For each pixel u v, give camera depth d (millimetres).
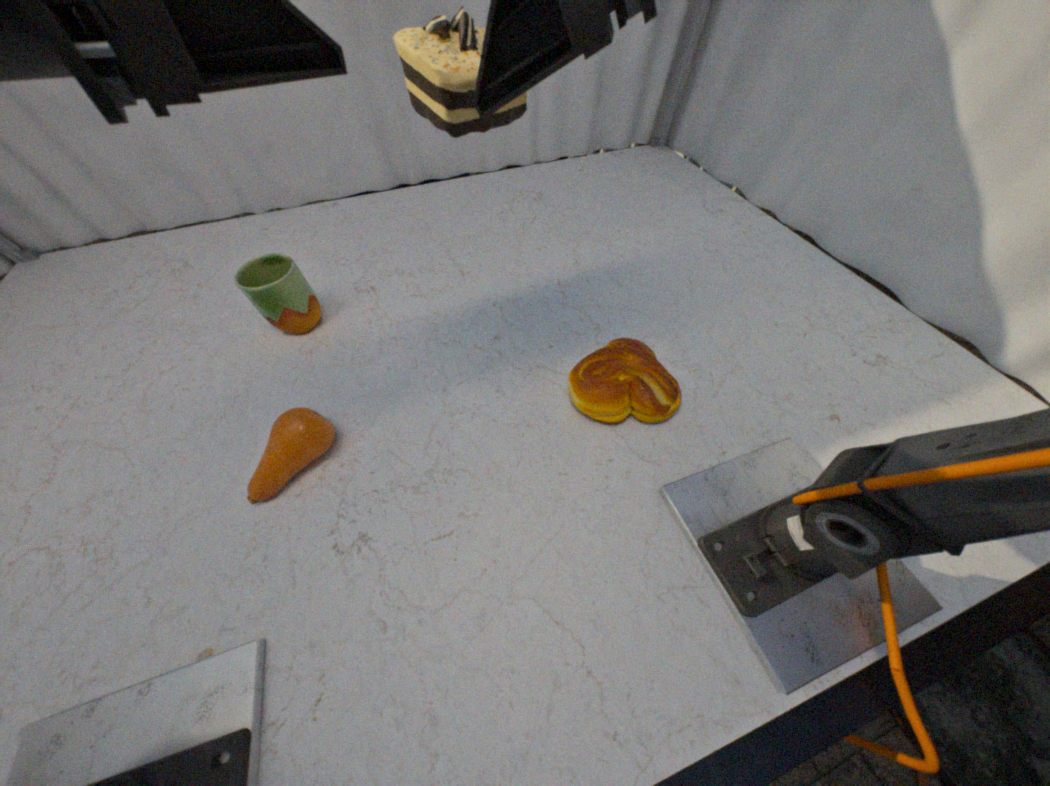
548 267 641
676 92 844
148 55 129
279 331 558
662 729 282
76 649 320
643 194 792
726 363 502
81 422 465
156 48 129
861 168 580
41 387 501
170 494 405
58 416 471
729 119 763
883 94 522
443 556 361
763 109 693
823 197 640
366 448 435
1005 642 846
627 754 275
